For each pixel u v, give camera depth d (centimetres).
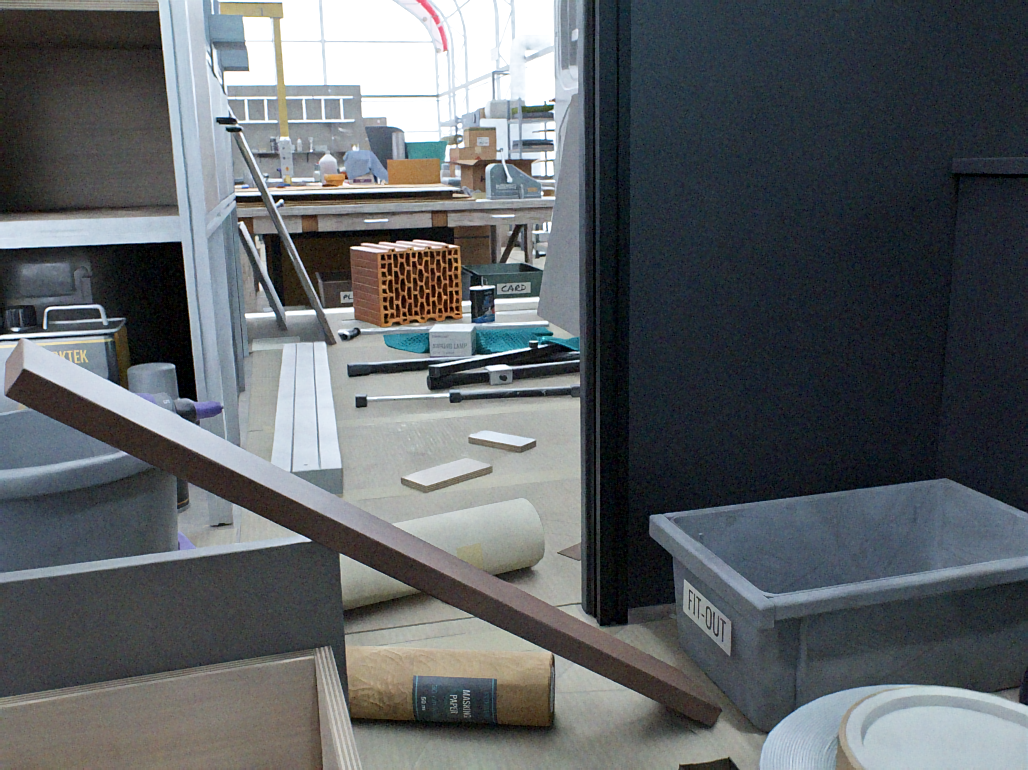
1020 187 93.3
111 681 61.4
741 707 82.6
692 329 98.1
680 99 92.7
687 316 97.7
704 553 84.2
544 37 1309.2
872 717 29.4
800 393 102.7
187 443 55.3
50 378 50.7
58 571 59.7
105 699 60.5
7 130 149.3
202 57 142.9
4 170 150.4
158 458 54.0
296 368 210.2
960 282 102.5
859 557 99.3
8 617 59.0
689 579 89.4
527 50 1314.2
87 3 113.3
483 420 179.8
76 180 153.1
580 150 92.4
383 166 854.5
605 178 89.4
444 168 724.2
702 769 71.7
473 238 761.7
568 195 282.3
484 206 541.1
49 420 86.4
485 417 181.9
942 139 100.3
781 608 74.6
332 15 1962.5
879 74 97.1
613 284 92.5
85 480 69.8
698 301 97.6
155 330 223.3
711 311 98.2
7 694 60.0
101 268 159.0
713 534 94.3
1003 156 102.4
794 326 100.8
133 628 61.4
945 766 27.3
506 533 107.9
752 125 95.0
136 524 74.7
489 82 1702.2
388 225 532.7
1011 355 96.1
